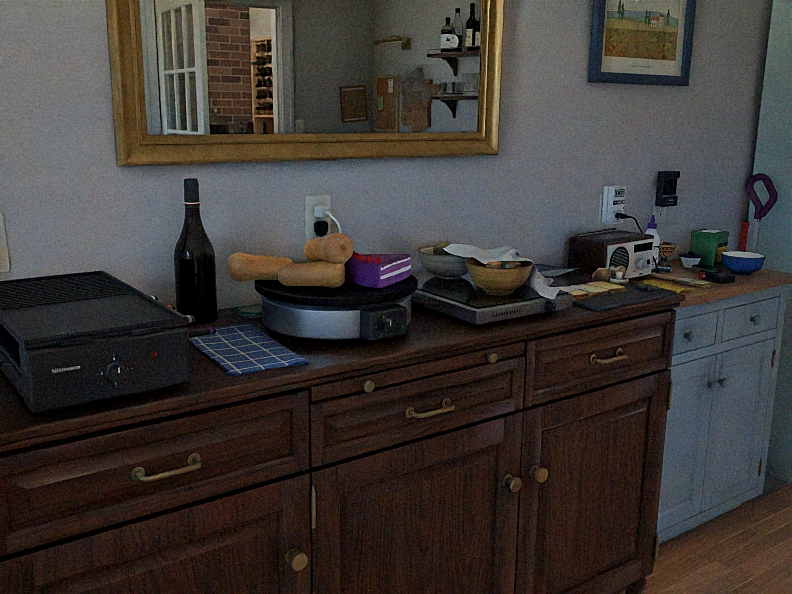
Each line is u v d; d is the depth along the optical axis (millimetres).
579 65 2350
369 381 1435
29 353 1117
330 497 1457
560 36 2283
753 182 2775
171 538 1285
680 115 2670
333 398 1431
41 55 1513
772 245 2900
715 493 2548
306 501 1427
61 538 1180
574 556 1927
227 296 1830
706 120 2758
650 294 1943
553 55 2281
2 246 1530
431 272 1901
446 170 2134
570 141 2388
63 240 1598
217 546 1342
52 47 1521
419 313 1765
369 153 1938
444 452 1604
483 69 2113
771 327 2555
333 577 1497
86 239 1624
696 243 2676
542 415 1758
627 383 1917
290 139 1819
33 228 1562
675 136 2676
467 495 1670
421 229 2122
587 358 1815
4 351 1314
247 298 1861
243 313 1703
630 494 2015
